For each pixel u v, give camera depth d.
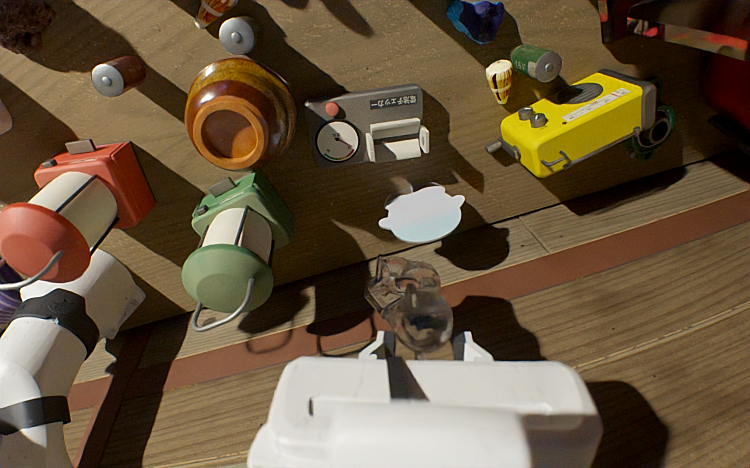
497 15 0.351
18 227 0.267
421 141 0.422
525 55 0.371
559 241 0.501
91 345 0.435
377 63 0.386
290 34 0.355
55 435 0.333
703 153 0.527
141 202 0.415
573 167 0.513
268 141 0.345
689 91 0.450
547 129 0.382
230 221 0.384
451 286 0.490
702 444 0.260
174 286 0.558
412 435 0.098
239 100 0.315
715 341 0.323
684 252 0.419
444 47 0.383
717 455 0.249
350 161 0.437
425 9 0.356
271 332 0.521
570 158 0.396
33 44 0.299
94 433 0.447
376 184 0.489
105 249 0.493
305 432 0.179
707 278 0.380
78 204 0.321
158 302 0.577
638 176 0.541
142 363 0.542
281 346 0.490
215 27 0.339
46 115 0.360
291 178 0.465
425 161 0.476
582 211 0.536
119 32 0.324
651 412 0.297
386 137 0.423
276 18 0.343
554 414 0.174
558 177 0.522
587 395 0.178
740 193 0.459
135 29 0.326
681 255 0.418
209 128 0.326
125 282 0.517
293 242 0.534
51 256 0.287
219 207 0.406
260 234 0.395
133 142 0.401
